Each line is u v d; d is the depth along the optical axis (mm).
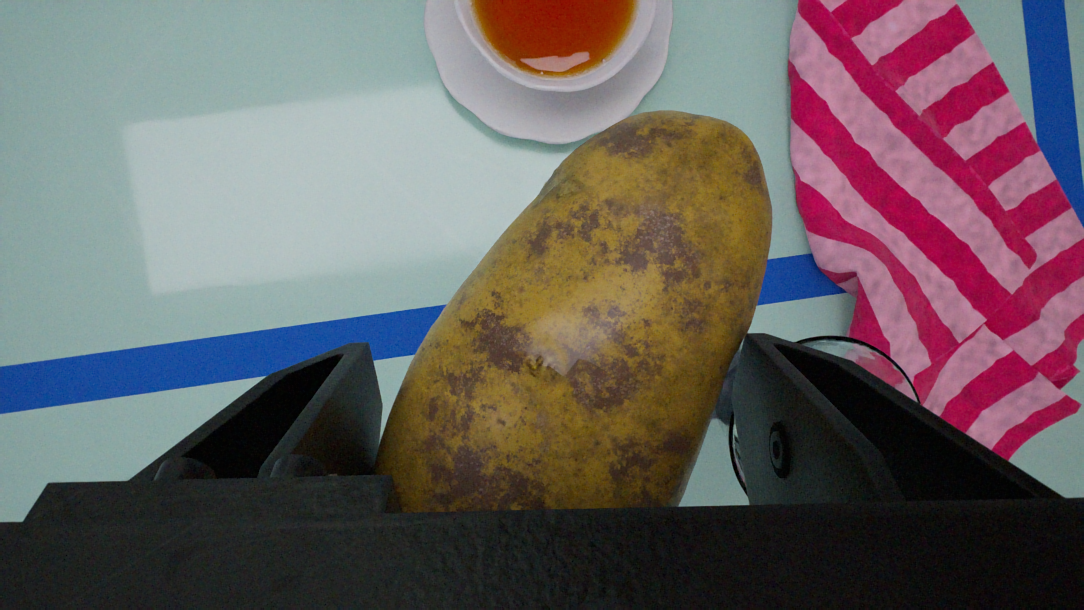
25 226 400
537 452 92
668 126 101
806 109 411
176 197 405
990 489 83
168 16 400
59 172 400
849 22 421
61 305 403
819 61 406
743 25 421
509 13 362
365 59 408
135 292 406
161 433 411
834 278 425
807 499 84
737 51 422
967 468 84
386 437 103
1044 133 436
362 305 415
